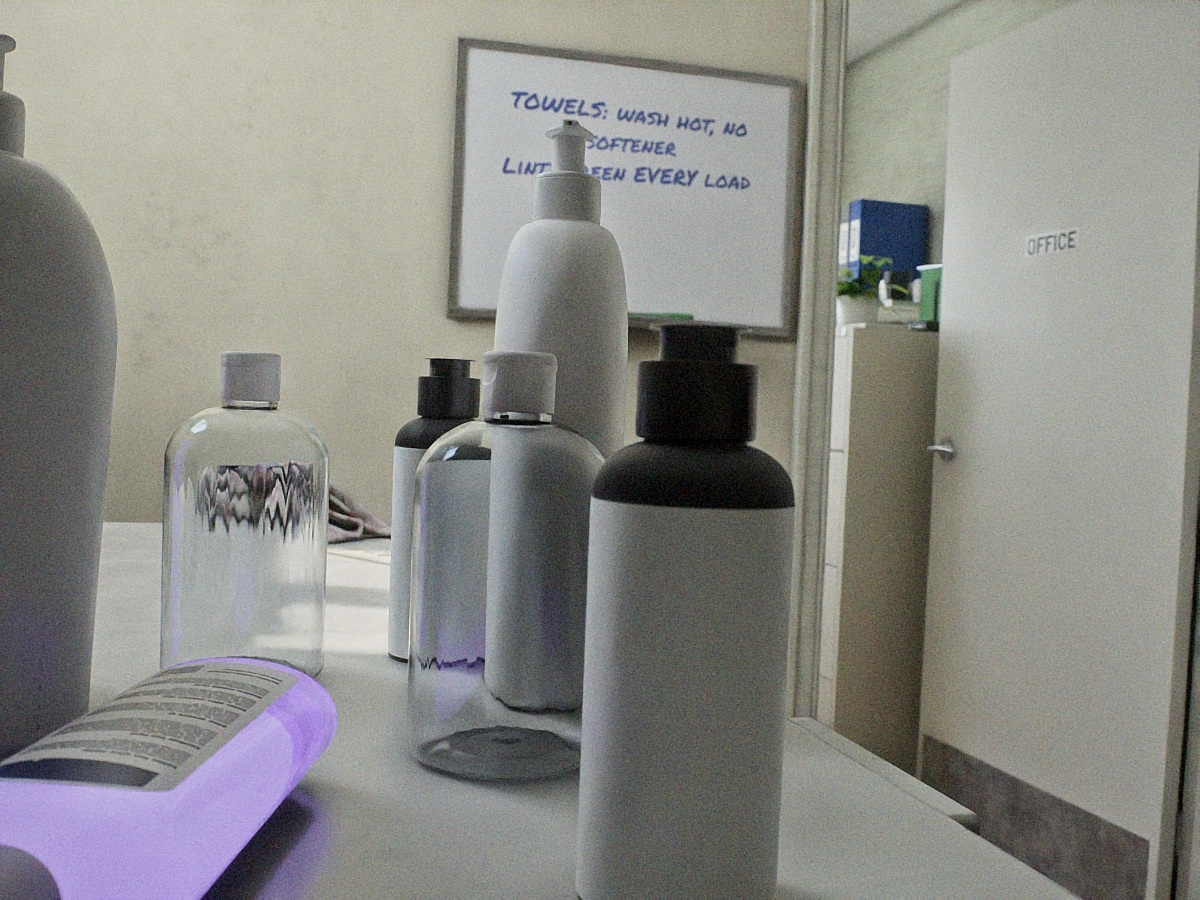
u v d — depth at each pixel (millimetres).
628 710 299
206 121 1683
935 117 4009
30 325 406
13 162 414
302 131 1721
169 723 324
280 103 1710
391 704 520
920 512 3297
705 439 304
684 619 294
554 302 504
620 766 301
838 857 358
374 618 833
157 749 303
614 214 1845
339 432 1755
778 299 1927
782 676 309
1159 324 2404
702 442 306
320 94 1725
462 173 1778
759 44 1909
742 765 299
